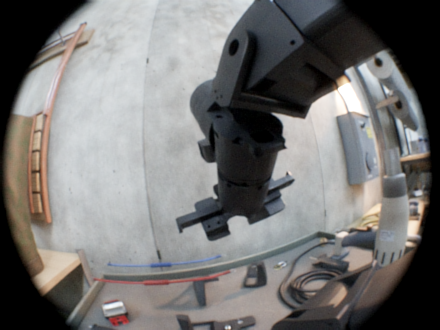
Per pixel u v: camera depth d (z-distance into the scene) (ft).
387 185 0.585
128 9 1.449
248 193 0.514
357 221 1.974
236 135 0.396
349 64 0.204
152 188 1.399
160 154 1.443
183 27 1.632
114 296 0.808
